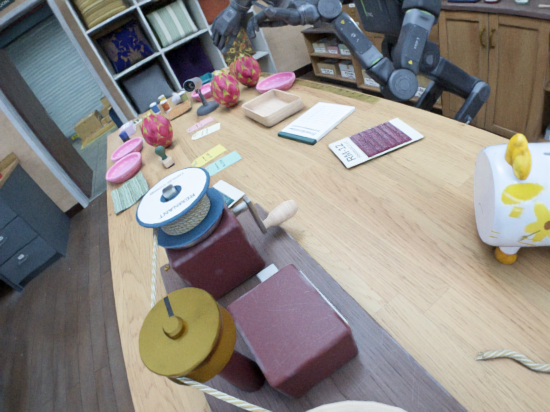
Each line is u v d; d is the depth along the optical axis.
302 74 3.524
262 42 2.731
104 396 1.232
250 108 0.782
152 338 0.182
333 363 0.229
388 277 0.316
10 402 1.324
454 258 0.300
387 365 0.233
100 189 3.153
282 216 0.384
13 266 2.089
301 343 0.215
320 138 0.569
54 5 1.908
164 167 0.728
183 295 0.202
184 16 2.326
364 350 0.251
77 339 1.578
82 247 2.360
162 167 0.732
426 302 0.278
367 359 0.244
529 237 0.215
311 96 0.739
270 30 3.057
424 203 0.372
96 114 5.296
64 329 1.680
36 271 2.295
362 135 0.514
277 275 0.271
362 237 0.369
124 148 0.931
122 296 0.436
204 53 2.747
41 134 2.545
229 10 0.741
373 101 0.616
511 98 1.318
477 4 1.170
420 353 0.244
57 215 2.629
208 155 0.682
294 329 0.226
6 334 1.844
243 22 2.774
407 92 0.758
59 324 1.732
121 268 0.490
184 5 2.325
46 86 5.018
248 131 0.706
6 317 2.016
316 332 0.218
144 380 0.314
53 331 1.699
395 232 0.356
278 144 0.610
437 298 0.277
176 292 0.206
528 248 0.269
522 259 0.264
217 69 2.878
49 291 2.060
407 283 0.302
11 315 2.010
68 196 2.811
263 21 0.772
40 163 2.503
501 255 0.270
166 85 2.585
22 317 1.935
